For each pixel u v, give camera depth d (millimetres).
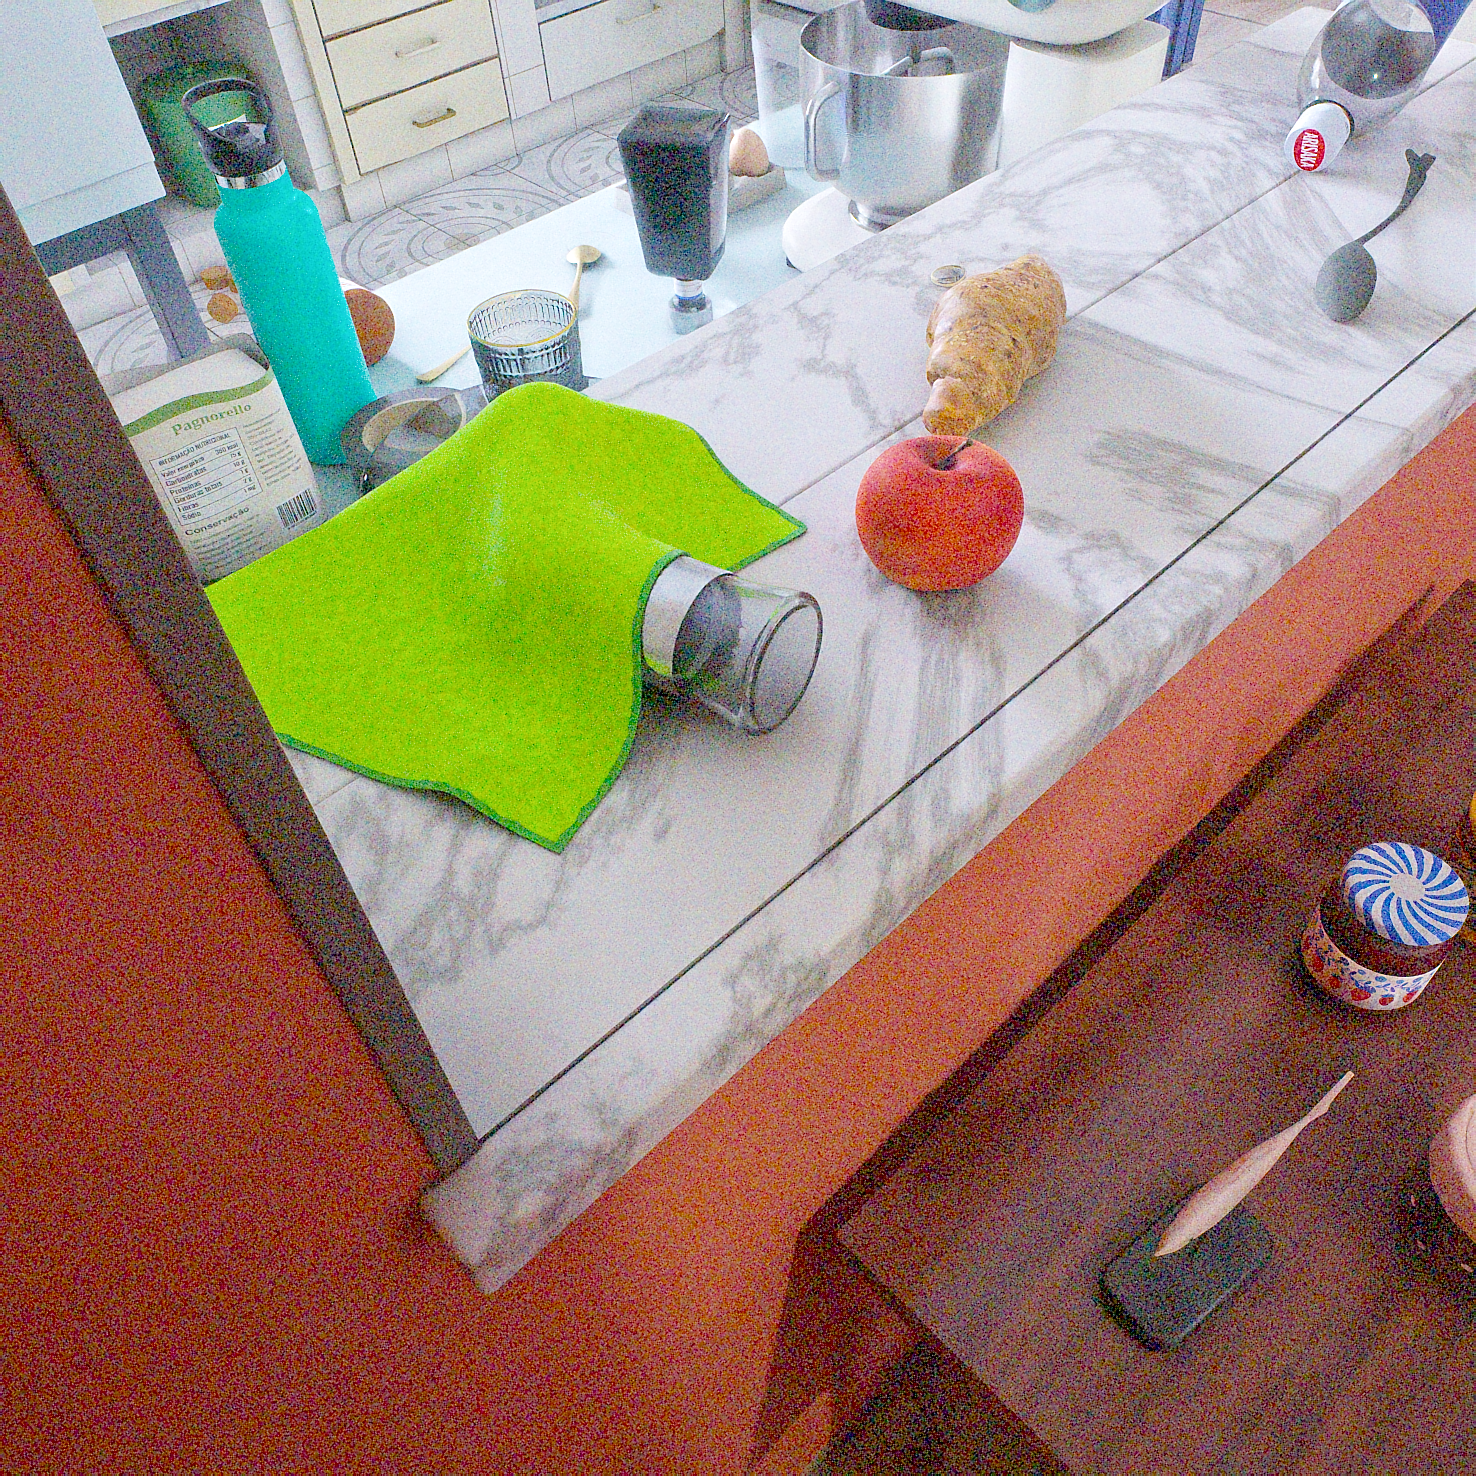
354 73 2760
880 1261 645
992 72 1000
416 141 2947
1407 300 664
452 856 442
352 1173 333
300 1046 289
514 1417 520
